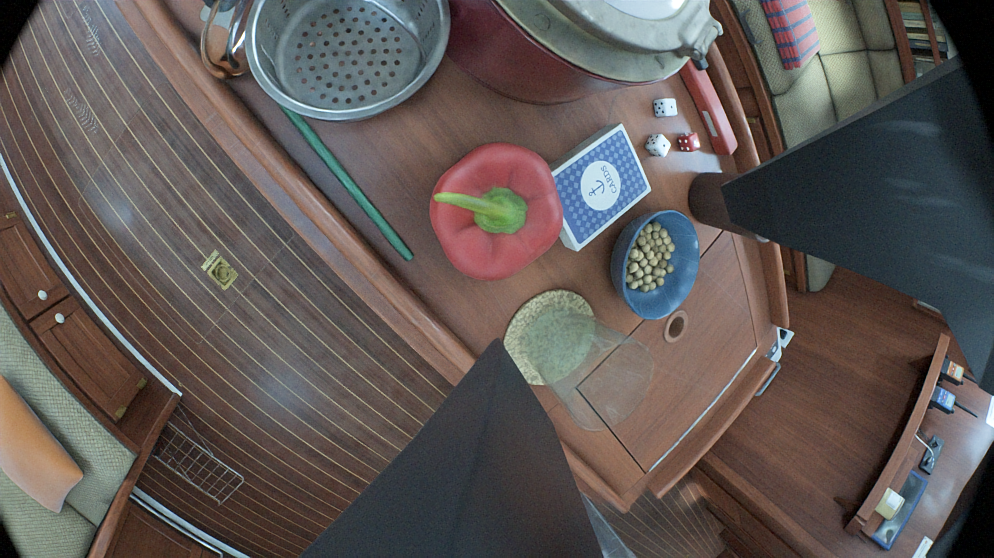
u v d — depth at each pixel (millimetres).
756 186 63
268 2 136
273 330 936
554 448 52
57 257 601
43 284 513
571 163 259
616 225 312
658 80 182
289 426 1033
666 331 372
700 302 384
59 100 464
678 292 319
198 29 157
